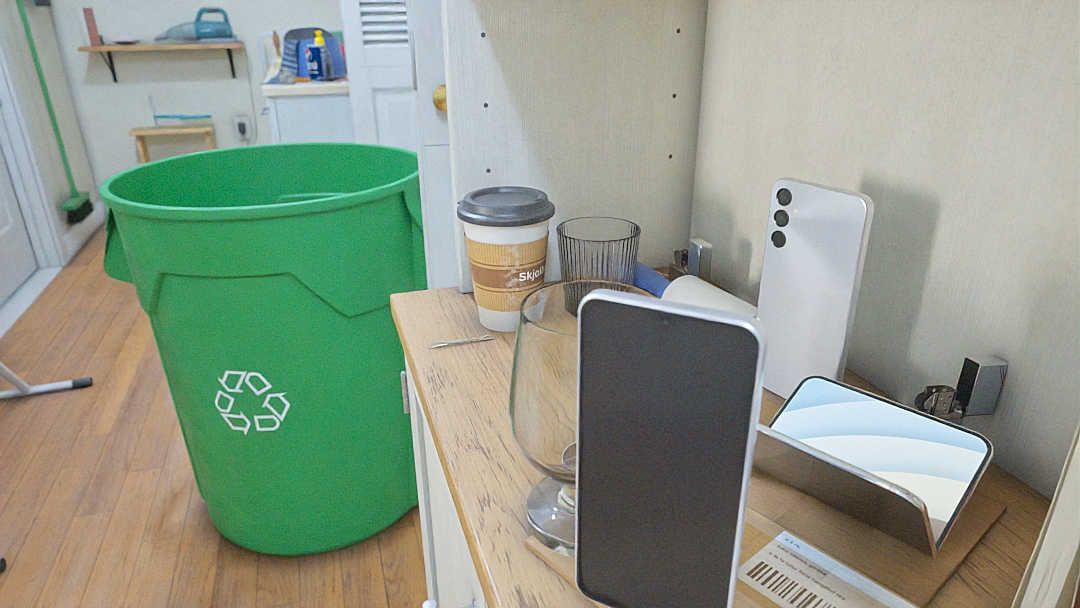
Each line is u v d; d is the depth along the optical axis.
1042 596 0.326
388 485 1.535
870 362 0.562
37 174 3.063
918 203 0.497
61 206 3.342
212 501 1.512
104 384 2.206
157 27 3.721
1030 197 0.418
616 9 0.688
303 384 1.334
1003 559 0.385
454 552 0.632
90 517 1.627
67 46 3.629
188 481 1.748
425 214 0.966
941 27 0.461
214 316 1.261
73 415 2.038
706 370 0.277
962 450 0.414
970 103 0.448
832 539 0.395
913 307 0.513
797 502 0.424
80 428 1.974
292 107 2.325
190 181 1.594
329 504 1.460
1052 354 0.418
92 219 3.714
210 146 3.835
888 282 0.533
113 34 3.672
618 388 0.300
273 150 1.694
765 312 0.540
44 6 3.307
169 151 3.956
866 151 0.537
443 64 0.861
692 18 0.716
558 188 0.739
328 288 1.269
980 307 0.460
